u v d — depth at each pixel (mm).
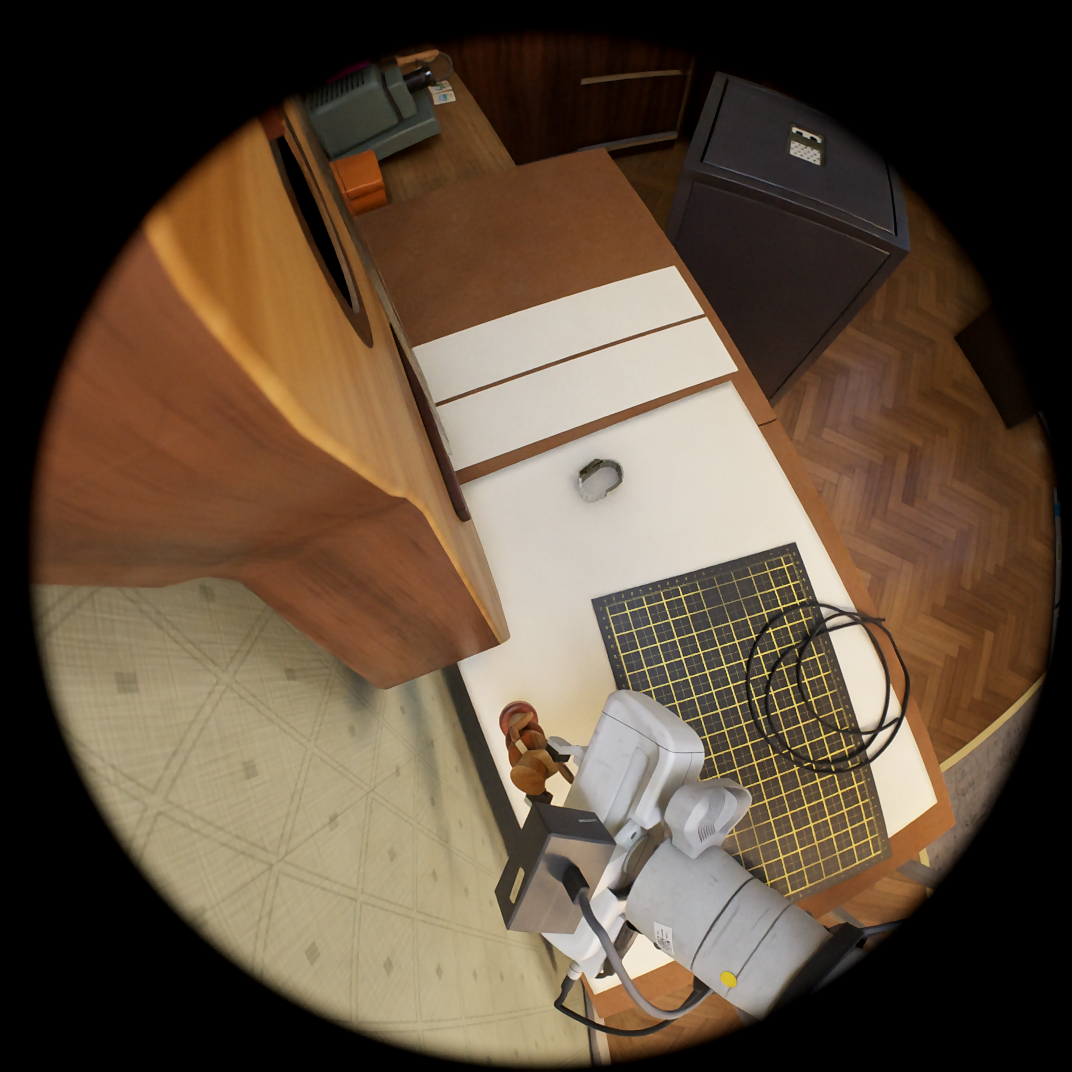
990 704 1307
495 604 352
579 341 685
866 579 1408
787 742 553
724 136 704
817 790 538
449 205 756
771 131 714
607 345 686
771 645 581
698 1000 216
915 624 1374
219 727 184
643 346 684
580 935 293
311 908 187
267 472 92
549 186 766
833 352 1603
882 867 514
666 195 1781
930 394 1569
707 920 230
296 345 87
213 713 184
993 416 1554
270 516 117
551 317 696
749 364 1077
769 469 639
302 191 254
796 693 567
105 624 142
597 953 293
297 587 199
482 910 401
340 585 207
